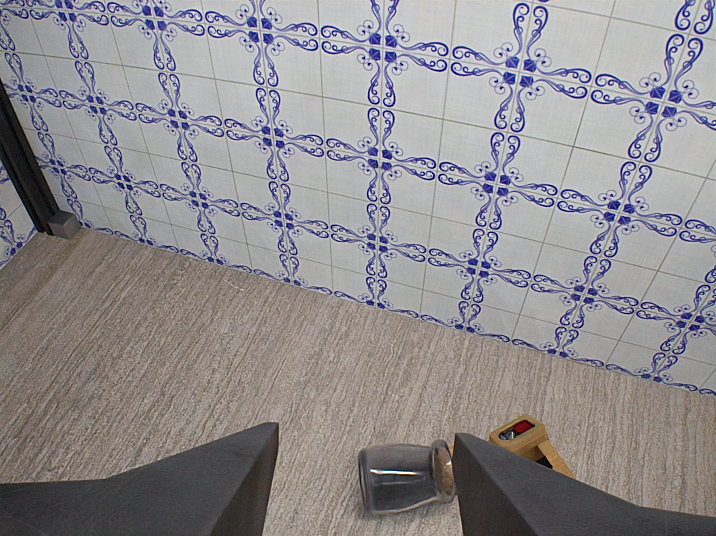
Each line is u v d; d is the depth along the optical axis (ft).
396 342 2.030
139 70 1.683
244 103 1.646
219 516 0.193
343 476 1.691
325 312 2.121
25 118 2.033
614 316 1.754
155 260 2.301
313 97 1.552
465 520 0.308
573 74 1.259
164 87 1.701
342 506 1.628
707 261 1.485
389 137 1.565
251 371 1.944
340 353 1.997
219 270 2.264
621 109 1.277
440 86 1.400
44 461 1.697
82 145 2.033
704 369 1.780
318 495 1.650
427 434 1.787
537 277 1.750
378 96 1.482
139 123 1.851
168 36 1.557
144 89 1.733
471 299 1.925
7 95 1.965
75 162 2.122
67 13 1.606
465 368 1.956
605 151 1.369
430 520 1.599
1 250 2.240
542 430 1.647
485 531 0.263
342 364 1.966
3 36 1.759
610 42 1.177
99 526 0.176
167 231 2.238
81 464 1.696
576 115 1.329
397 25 1.321
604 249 1.584
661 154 1.319
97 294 2.174
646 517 0.210
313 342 2.028
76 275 2.242
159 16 1.516
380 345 2.021
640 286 1.632
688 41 1.112
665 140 1.290
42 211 2.298
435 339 2.039
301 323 2.086
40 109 1.966
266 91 1.589
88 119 1.920
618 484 1.662
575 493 0.240
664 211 1.427
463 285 1.889
